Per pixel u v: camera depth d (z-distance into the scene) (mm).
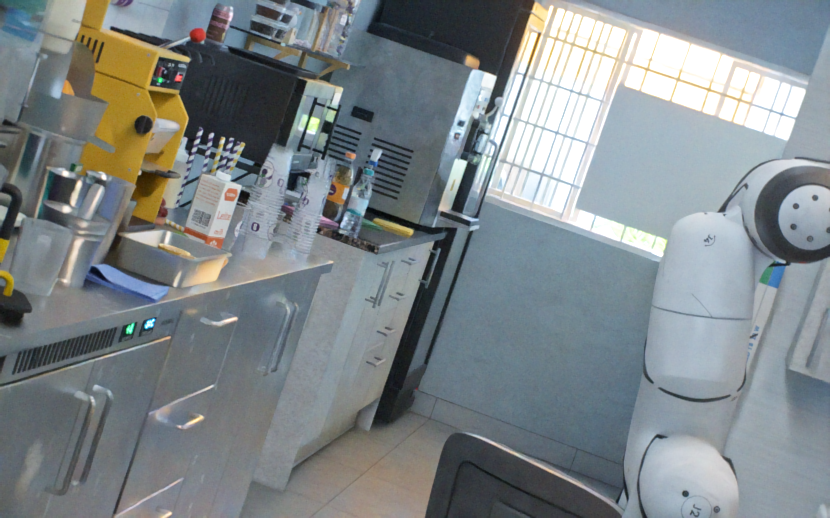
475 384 8299
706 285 1992
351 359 6565
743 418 5306
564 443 8244
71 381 3242
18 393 2993
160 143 4367
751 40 8023
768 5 8003
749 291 2014
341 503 6287
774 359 5283
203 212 4225
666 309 2015
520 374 8262
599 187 8176
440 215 7131
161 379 3827
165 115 4362
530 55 8057
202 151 5284
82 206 3438
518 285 8244
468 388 8305
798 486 5289
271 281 4401
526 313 8245
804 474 5285
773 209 1938
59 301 3209
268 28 5664
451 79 6981
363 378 6986
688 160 8106
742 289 2004
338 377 6431
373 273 6382
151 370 3727
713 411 2060
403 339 7666
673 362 2009
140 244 3759
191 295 3737
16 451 3085
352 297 6146
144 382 3708
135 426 3758
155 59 4125
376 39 7021
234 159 4984
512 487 3727
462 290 8288
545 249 8216
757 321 5222
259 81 5247
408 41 7033
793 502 5294
